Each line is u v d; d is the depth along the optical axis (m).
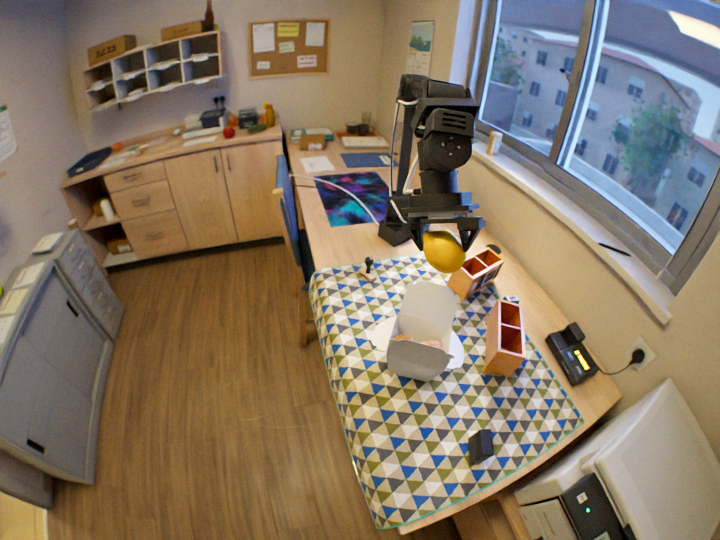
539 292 0.902
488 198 1.156
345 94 2.007
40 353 0.687
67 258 0.980
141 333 1.438
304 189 1.330
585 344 0.731
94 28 0.922
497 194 1.096
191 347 1.432
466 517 0.746
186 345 1.437
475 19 1.007
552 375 0.653
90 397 0.980
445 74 1.225
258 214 1.922
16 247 0.769
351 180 1.430
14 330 0.531
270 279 1.900
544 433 0.531
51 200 1.091
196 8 1.206
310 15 1.515
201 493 0.866
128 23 1.046
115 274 1.782
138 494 0.764
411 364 0.587
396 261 0.971
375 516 0.454
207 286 1.799
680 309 0.426
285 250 2.141
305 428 1.187
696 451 0.249
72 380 0.873
